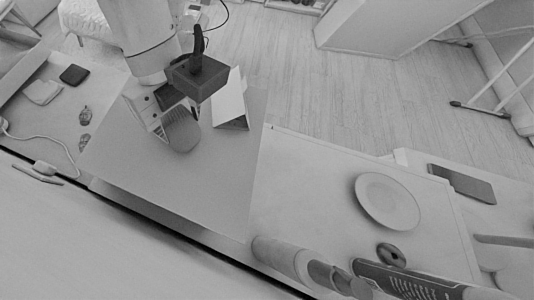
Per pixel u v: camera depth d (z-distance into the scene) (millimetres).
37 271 83
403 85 1585
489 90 1531
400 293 291
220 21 2087
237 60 1792
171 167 304
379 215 396
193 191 286
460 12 1331
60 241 125
